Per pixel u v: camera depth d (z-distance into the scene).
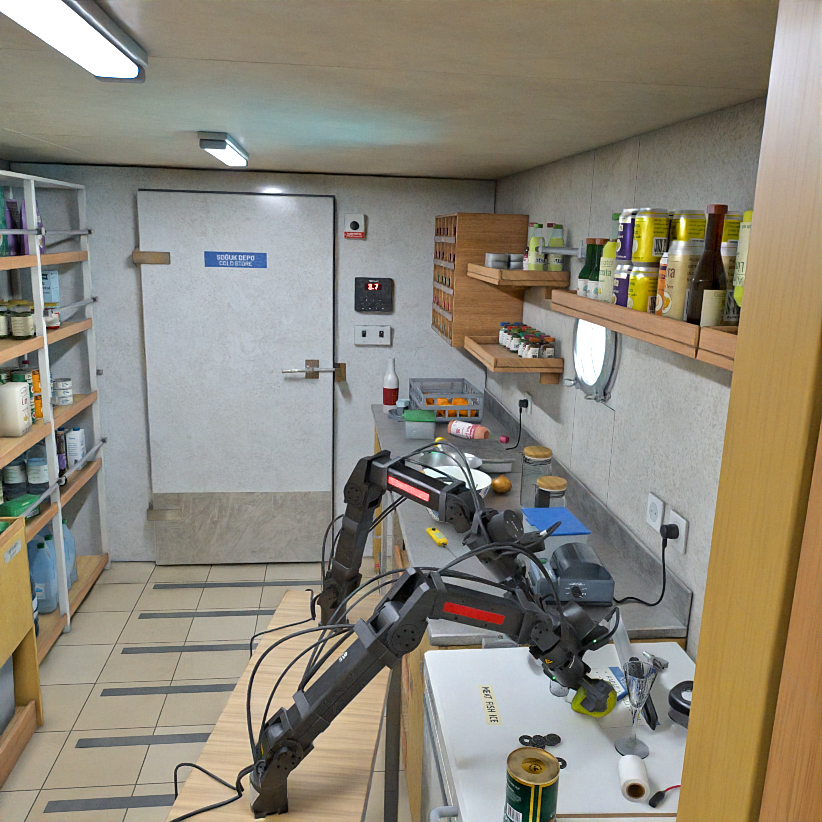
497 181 3.803
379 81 1.443
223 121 2.042
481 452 2.931
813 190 0.155
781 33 0.166
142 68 1.250
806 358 0.158
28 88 1.628
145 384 3.855
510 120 1.877
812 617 0.148
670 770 1.310
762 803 0.164
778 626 0.168
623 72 1.304
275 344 3.804
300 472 3.972
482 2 0.937
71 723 2.733
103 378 3.825
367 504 1.629
